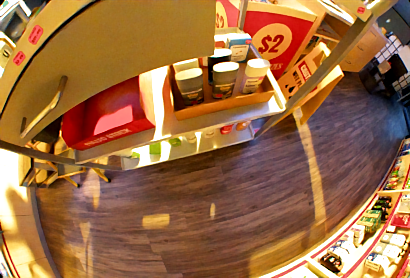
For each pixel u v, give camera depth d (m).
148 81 0.395
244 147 0.908
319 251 0.589
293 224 0.757
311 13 0.402
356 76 1.123
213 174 0.870
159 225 0.789
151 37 0.096
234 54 0.400
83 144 0.339
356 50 0.622
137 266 0.691
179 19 0.087
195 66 0.318
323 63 0.188
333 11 0.311
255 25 0.497
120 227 0.776
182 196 0.839
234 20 0.491
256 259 0.705
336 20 0.523
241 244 0.744
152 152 0.697
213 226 0.785
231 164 0.883
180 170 0.880
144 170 0.883
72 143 0.336
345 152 0.866
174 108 0.351
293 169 0.858
